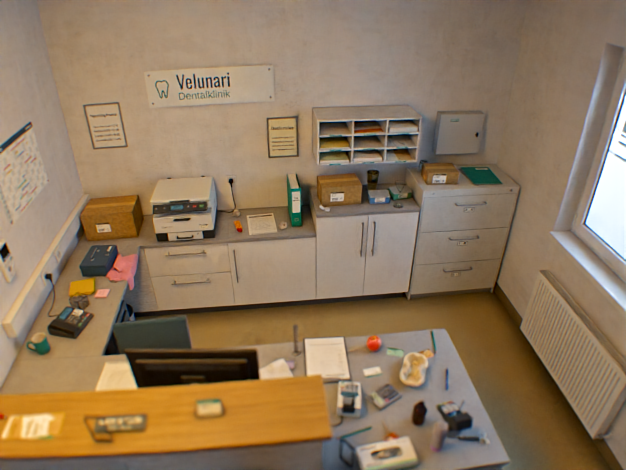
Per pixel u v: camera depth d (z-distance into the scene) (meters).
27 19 2.622
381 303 3.884
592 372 2.587
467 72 3.357
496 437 1.967
